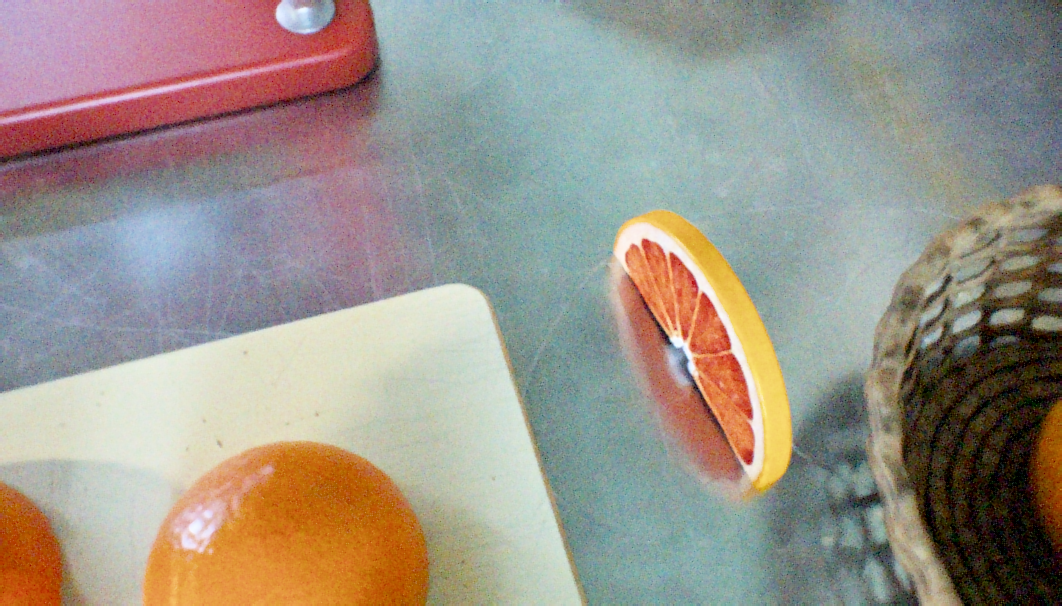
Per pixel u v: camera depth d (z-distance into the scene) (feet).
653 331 1.032
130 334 1.014
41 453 0.881
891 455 0.757
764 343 0.852
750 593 0.889
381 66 1.225
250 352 0.941
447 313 0.969
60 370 0.990
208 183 1.120
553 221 1.104
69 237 1.076
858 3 1.308
